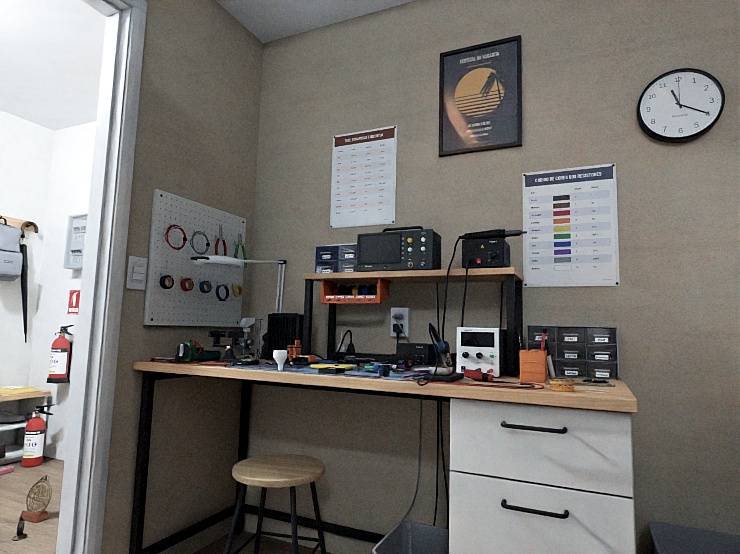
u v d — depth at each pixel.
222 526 2.096
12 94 3.070
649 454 1.542
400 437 1.901
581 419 1.095
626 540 1.032
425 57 2.043
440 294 1.898
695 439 1.495
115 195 1.654
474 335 1.467
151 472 1.764
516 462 1.143
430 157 1.982
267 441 2.164
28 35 2.428
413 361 1.653
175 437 1.870
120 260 1.651
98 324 1.609
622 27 1.722
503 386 1.196
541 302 1.734
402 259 1.716
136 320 1.720
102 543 1.582
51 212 3.542
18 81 2.900
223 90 2.165
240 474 1.551
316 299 2.138
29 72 2.791
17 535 2.050
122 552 1.648
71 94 3.049
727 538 1.394
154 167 1.807
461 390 1.196
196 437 1.970
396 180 2.036
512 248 1.799
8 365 3.315
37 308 3.484
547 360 1.421
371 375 1.388
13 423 3.144
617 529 1.041
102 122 1.721
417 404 1.887
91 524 1.537
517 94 1.838
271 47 2.417
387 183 2.047
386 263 1.739
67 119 3.429
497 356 1.431
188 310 1.917
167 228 1.789
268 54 2.420
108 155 1.681
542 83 1.820
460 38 1.984
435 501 1.815
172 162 1.887
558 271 1.716
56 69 2.750
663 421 1.536
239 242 2.157
